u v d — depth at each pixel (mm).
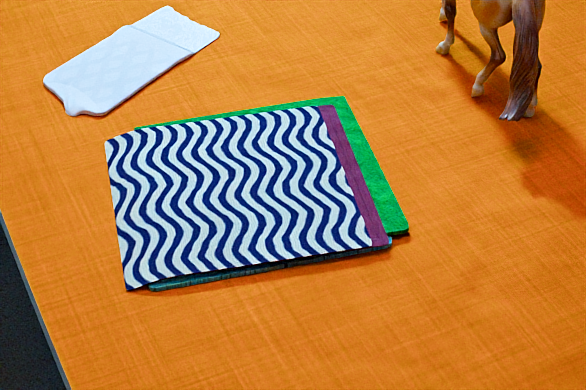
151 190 800
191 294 733
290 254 748
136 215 783
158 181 807
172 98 900
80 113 884
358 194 795
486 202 798
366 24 981
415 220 785
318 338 702
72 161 841
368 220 774
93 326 712
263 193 796
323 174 811
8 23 996
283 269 750
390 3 1009
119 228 779
